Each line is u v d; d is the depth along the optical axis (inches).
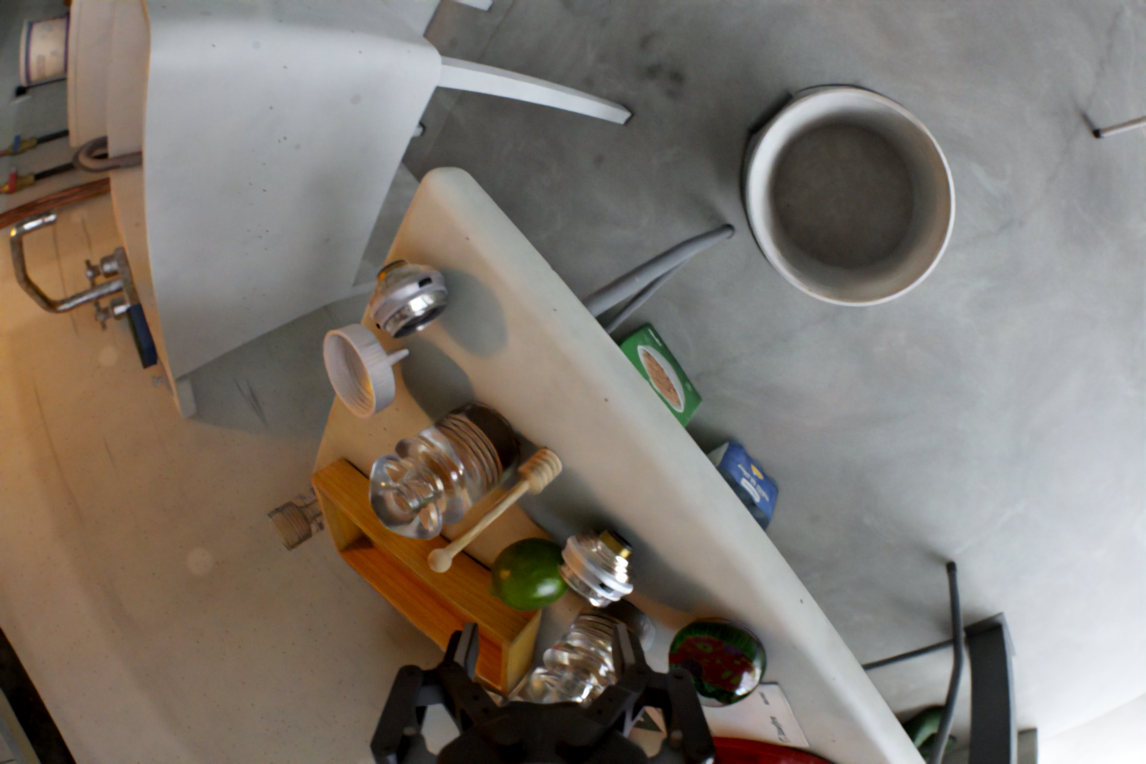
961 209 22.11
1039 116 15.45
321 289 25.20
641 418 9.66
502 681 15.33
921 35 18.58
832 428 33.96
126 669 13.07
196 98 9.50
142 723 11.93
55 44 12.54
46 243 18.93
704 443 41.91
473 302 10.88
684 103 30.85
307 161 16.09
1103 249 15.20
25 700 3.96
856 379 31.40
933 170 17.16
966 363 25.40
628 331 42.10
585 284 42.77
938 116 20.56
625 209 37.47
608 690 6.44
